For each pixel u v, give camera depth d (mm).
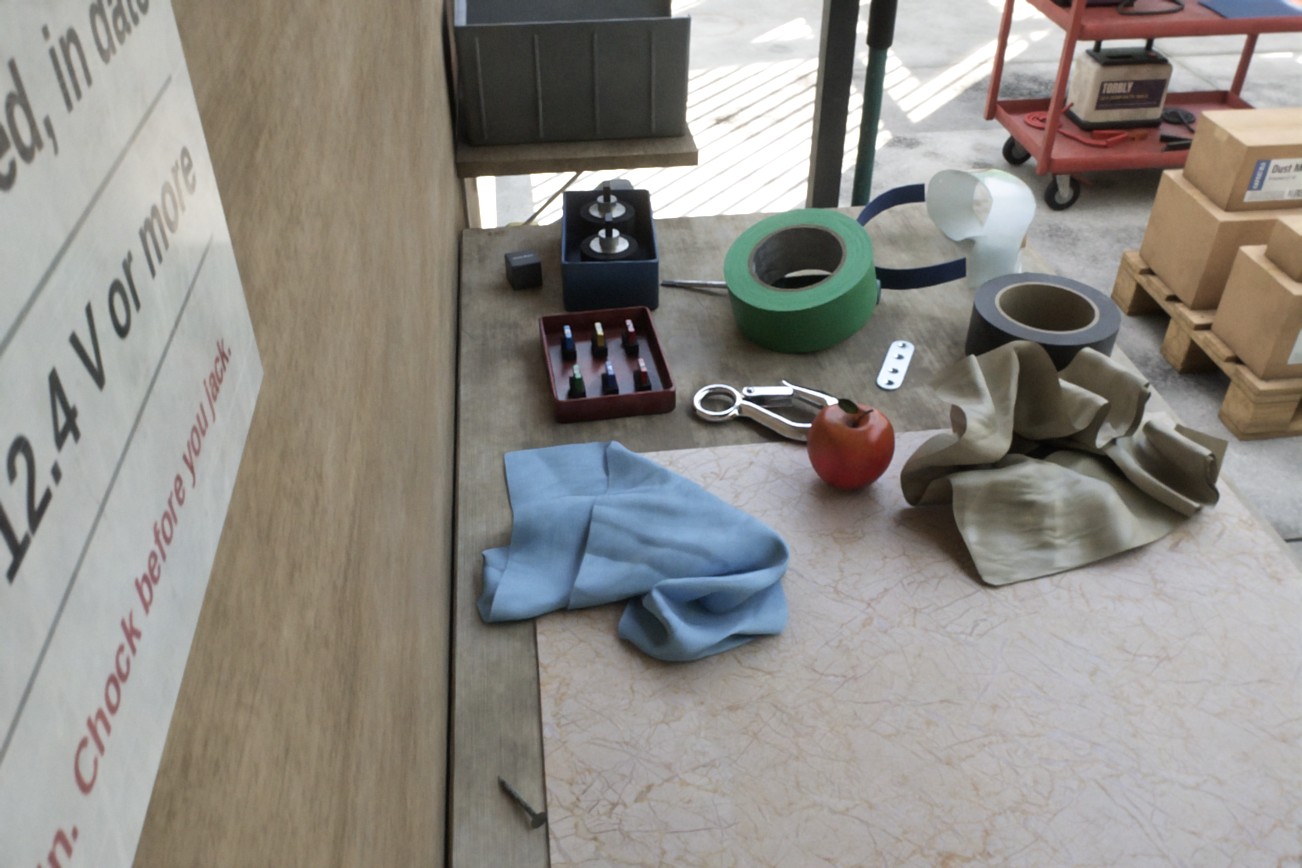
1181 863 563
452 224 1035
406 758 462
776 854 566
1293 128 2382
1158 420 793
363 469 408
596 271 969
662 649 659
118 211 170
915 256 1081
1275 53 4298
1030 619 696
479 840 574
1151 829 578
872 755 614
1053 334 877
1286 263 2219
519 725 633
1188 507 754
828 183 1787
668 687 652
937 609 703
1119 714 637
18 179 137
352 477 383
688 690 650
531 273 1020
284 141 313
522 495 790
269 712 250
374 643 403
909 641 681
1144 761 612
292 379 300
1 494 127
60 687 138
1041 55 4272
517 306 1003
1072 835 575
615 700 644
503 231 1121
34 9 146
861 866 561
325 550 327
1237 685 654
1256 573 729
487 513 778
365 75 498
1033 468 748
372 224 484
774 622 680
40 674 133
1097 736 625
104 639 152
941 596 712
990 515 740
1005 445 750
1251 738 624
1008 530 739
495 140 1164
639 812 585
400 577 486
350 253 416
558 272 1054
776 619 682
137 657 164
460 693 651
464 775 606
